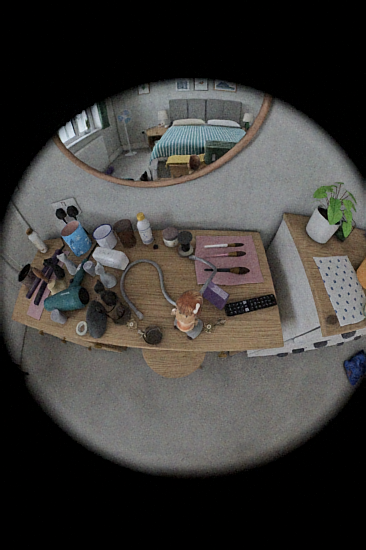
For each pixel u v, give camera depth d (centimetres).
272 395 94.8
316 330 39.4
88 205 58.3
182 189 54.4
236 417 89.0
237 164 45.1
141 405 94.2
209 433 83.9
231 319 49.2
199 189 54.2
